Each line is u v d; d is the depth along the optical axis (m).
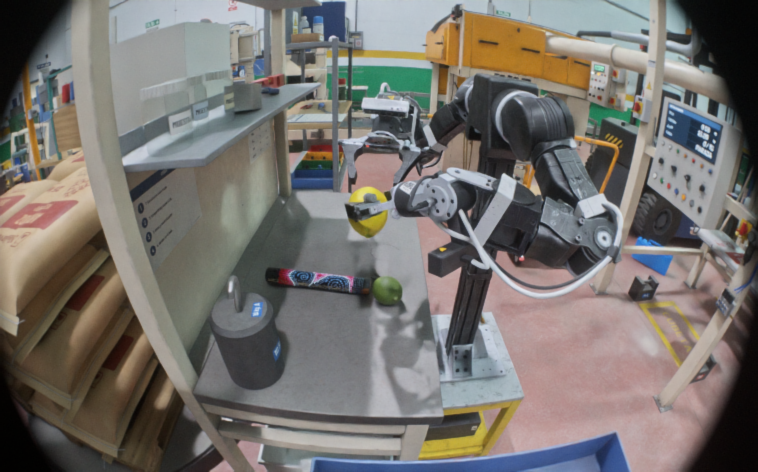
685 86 1.304
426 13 5.202
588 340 1.612
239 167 0.874
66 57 5.124
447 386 0.897
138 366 0.929
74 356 0.624
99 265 0.845
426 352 0.655
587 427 1.156
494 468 0.368
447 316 1.143
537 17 5.005
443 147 0.875
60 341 0.600
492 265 0.433
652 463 0.896
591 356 1.511
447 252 0.451
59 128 1.591
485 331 1.065
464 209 0.460
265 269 0.876
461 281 0.862
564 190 0.423
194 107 0.420
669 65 1.353
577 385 1.366
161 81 2.018
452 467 0.358
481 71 2.661
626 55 1.686
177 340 0.506
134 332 0.989
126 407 0.930
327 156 2.349
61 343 0.600
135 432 0.889
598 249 0.368
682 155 1.029
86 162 0.313
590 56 2.049
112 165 0.333
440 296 1.967
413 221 1.114
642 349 1.495
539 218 0.419
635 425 1.097
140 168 0.362
